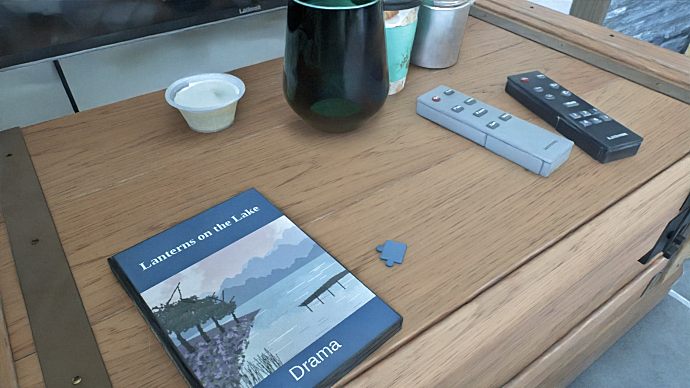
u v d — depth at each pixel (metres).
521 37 0.751
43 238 0.402
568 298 0.429
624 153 0.496
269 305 0.339
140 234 0.411
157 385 0.307
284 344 0.315
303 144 0.518
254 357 0.308
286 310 0.336
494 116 0.524
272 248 0.381
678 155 0.510
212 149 0.509
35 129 0.534
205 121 0.517
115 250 0.396
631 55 0.690
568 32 0.753
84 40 0.562
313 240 0.389
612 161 0.498
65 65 0.634
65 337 0.330
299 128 0.542
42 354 0.320
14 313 0.348
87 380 0.307
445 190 0.461
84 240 0.405
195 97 0.531
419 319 0.348
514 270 0.393
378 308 0.338
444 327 0.349
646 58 0.683
